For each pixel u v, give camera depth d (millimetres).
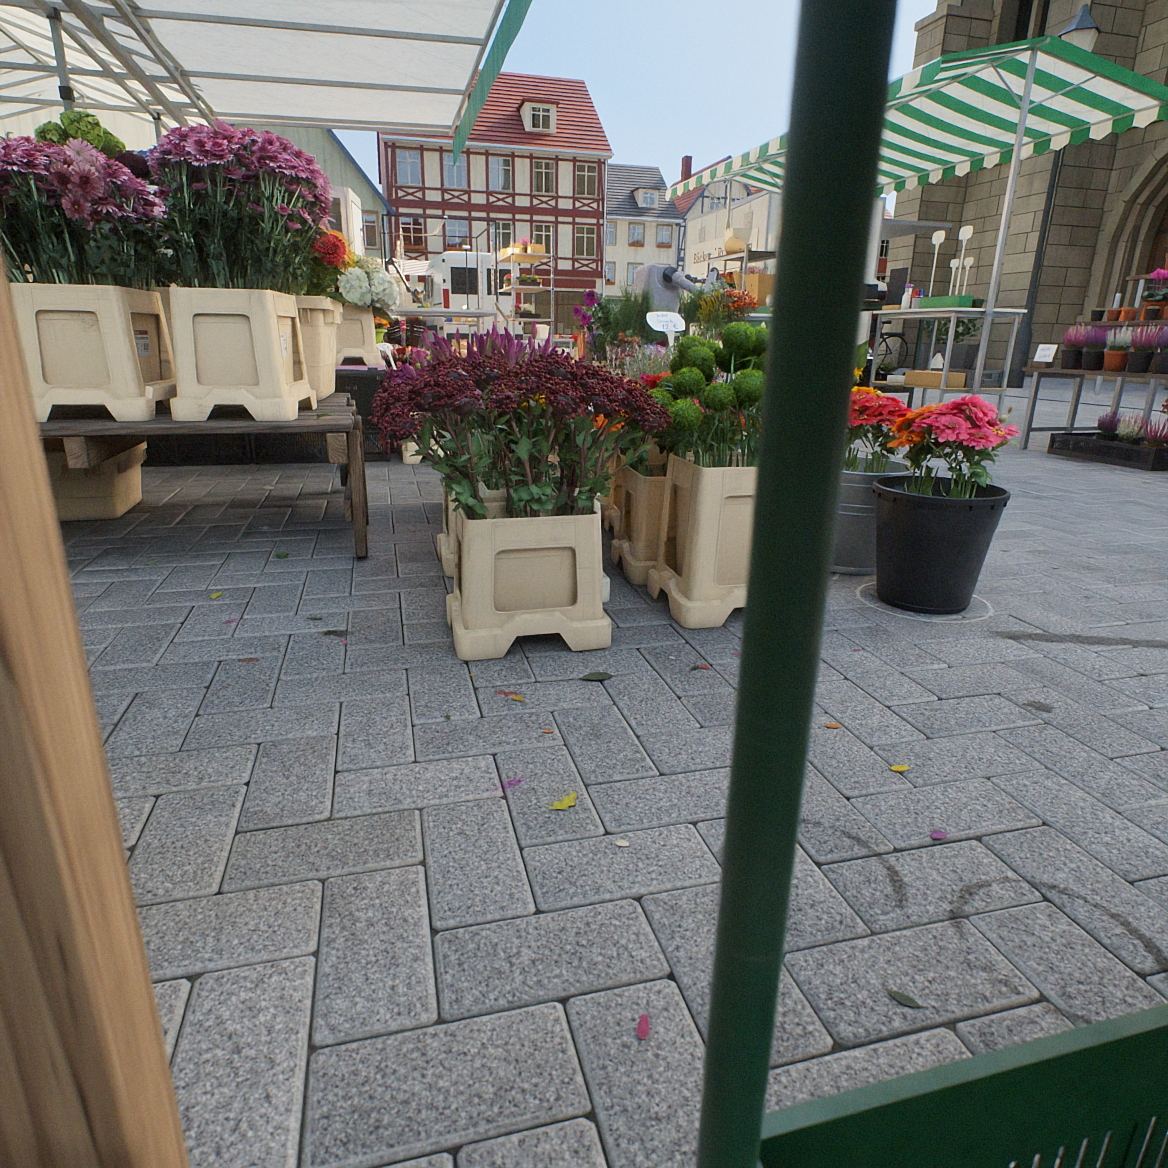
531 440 1329
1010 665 1427
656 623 1607
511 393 1285
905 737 1158
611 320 4484
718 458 1690
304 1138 570
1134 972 737
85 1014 251
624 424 1889
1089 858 891
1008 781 1044
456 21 4728
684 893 823
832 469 216
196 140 1627
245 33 4879
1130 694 1316
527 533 1377
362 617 1604
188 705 1219
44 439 2541
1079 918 799
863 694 1298
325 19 4679
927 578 1648
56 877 234
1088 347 3927
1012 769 1077
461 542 1408
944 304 5215
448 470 1327
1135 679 1374
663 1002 688
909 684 1335
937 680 1354
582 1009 679
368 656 1411
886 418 1821
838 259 197
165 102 5772
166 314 2194
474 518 1358
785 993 700
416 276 22022
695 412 1481
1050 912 806
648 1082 614
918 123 6102
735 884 263
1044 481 3334
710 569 1559
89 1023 252
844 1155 375
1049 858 889
